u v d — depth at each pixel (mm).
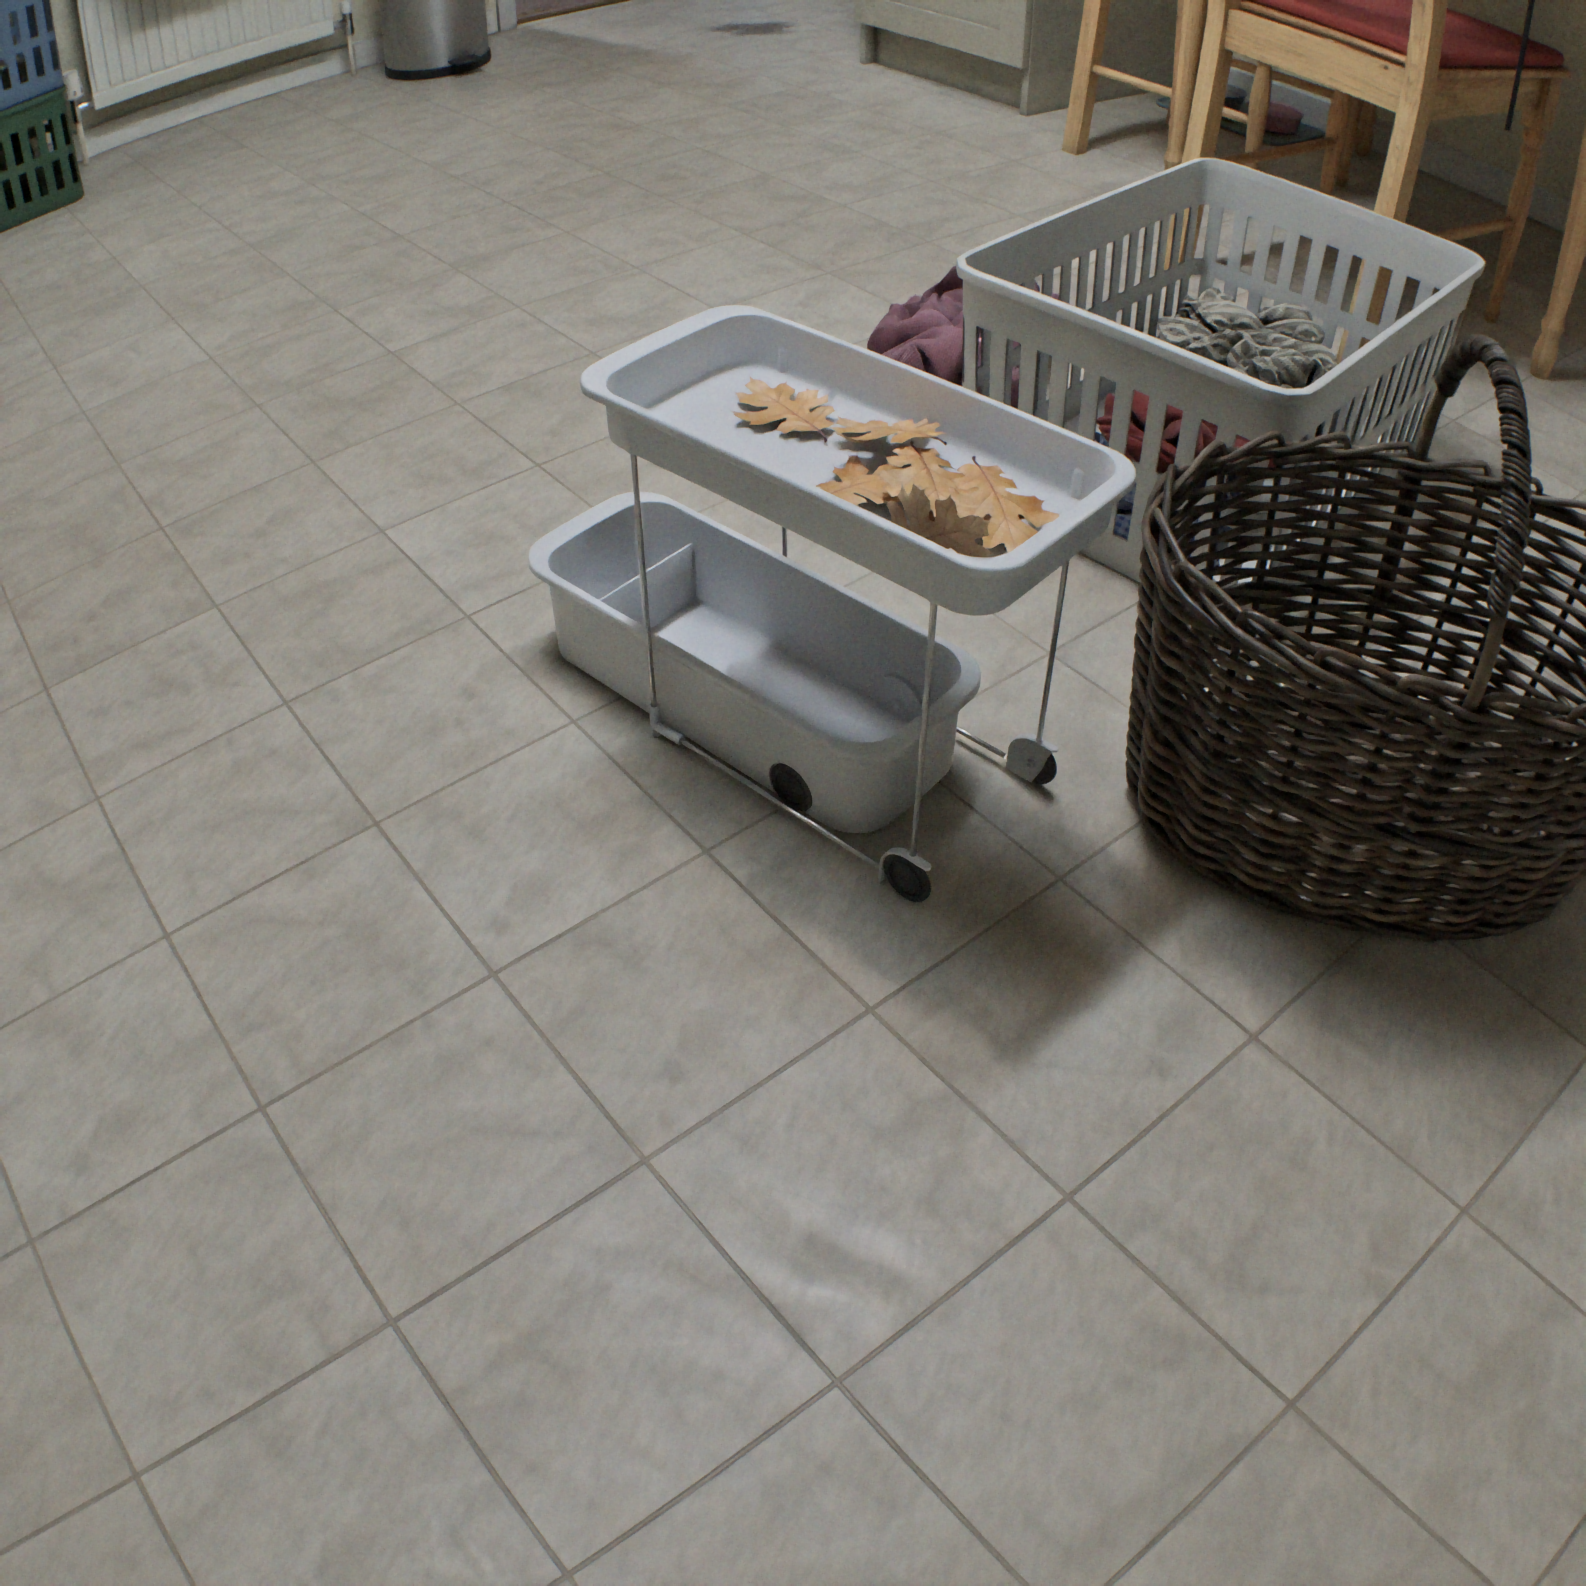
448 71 2801
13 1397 756
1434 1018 981
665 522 1304
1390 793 910
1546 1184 872
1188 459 1235
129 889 1078
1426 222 2192
